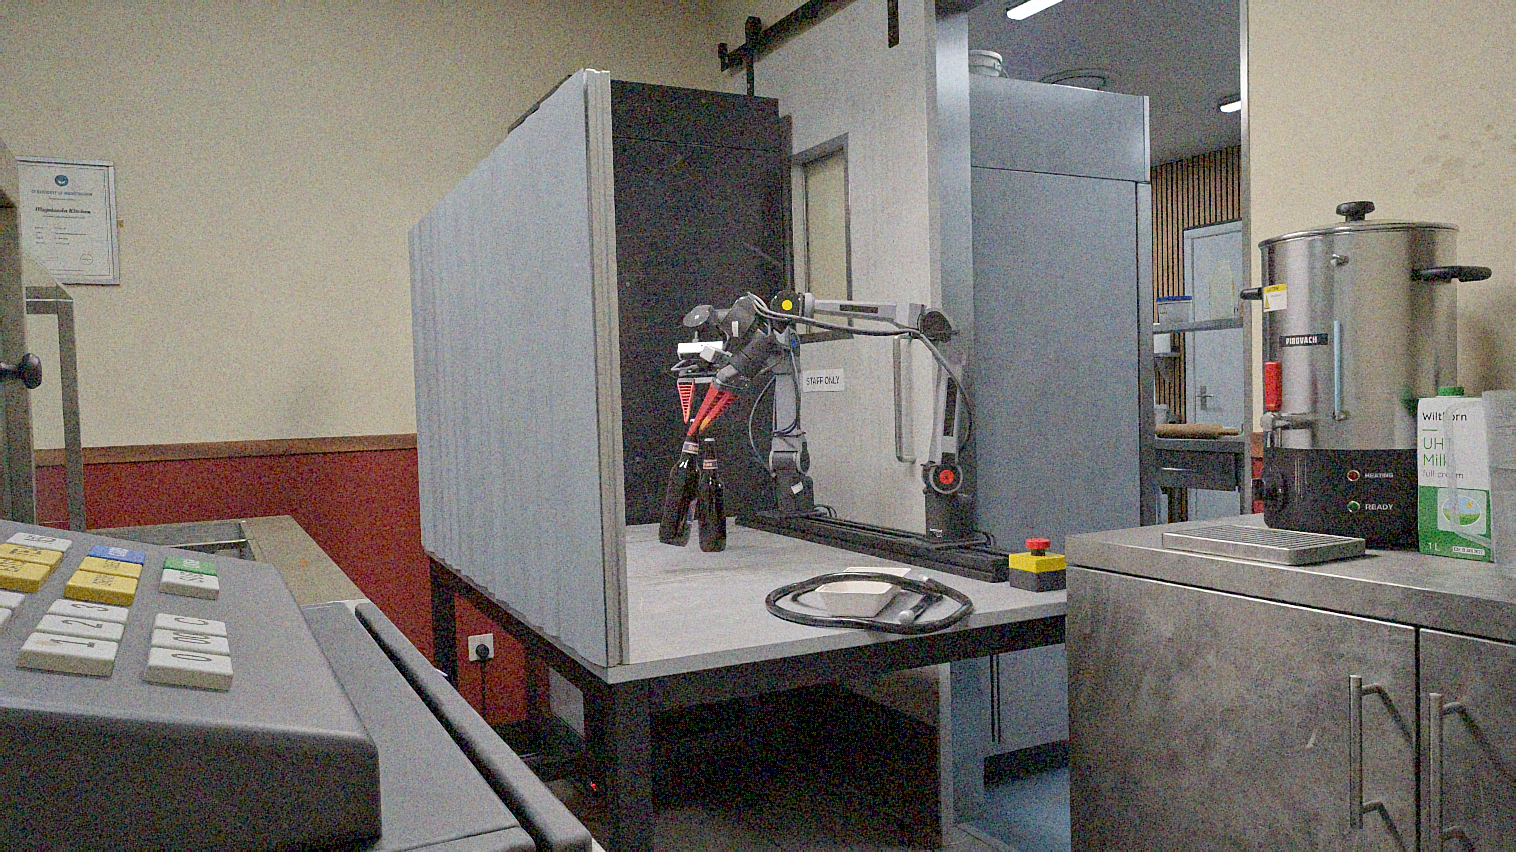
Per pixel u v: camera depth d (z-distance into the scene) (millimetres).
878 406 2782
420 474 2523
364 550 3186
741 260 3008
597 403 1334
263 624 420
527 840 291
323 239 3114
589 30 3470
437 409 2299
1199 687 1382
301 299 3091
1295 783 1266
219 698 296
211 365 2987
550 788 3119
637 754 1376
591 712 2833
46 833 255
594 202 1323
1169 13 4156
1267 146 1821
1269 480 1471
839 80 2875
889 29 2656
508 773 348
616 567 1354
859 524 2371
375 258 3182
